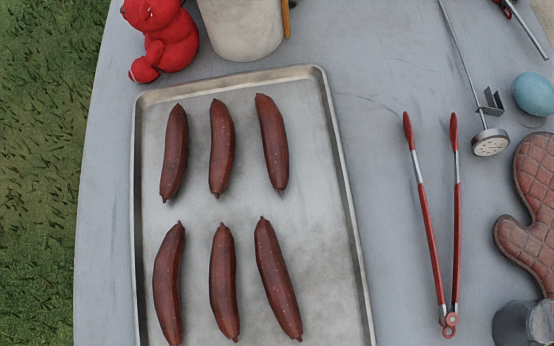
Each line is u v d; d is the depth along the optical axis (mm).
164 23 495
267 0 500
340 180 509
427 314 451
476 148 491
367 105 552
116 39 637
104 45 635
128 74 574
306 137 541
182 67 579
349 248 484
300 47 595
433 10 606
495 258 465
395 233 488
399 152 524
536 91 479
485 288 453
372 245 486
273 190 519
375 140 533
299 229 499
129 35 637
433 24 595
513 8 566
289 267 484
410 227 489
